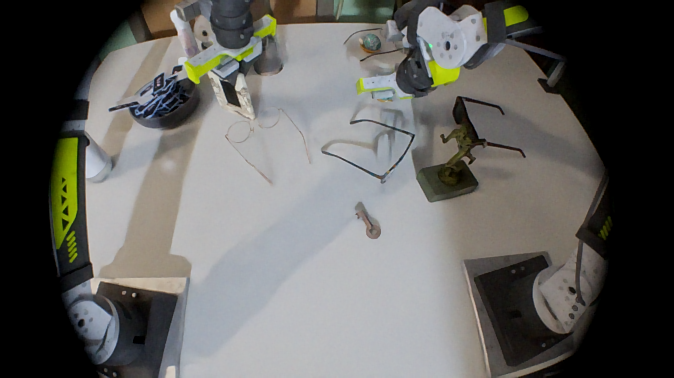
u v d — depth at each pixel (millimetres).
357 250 412
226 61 378
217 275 387
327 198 457
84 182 192
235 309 364
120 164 486
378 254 409
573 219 448
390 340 350
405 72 382
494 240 425
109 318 255
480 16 223
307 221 434
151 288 363
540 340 323
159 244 407
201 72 360
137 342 312
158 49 702
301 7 988
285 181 472
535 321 293
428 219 441
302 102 576
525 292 314
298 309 367
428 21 281
